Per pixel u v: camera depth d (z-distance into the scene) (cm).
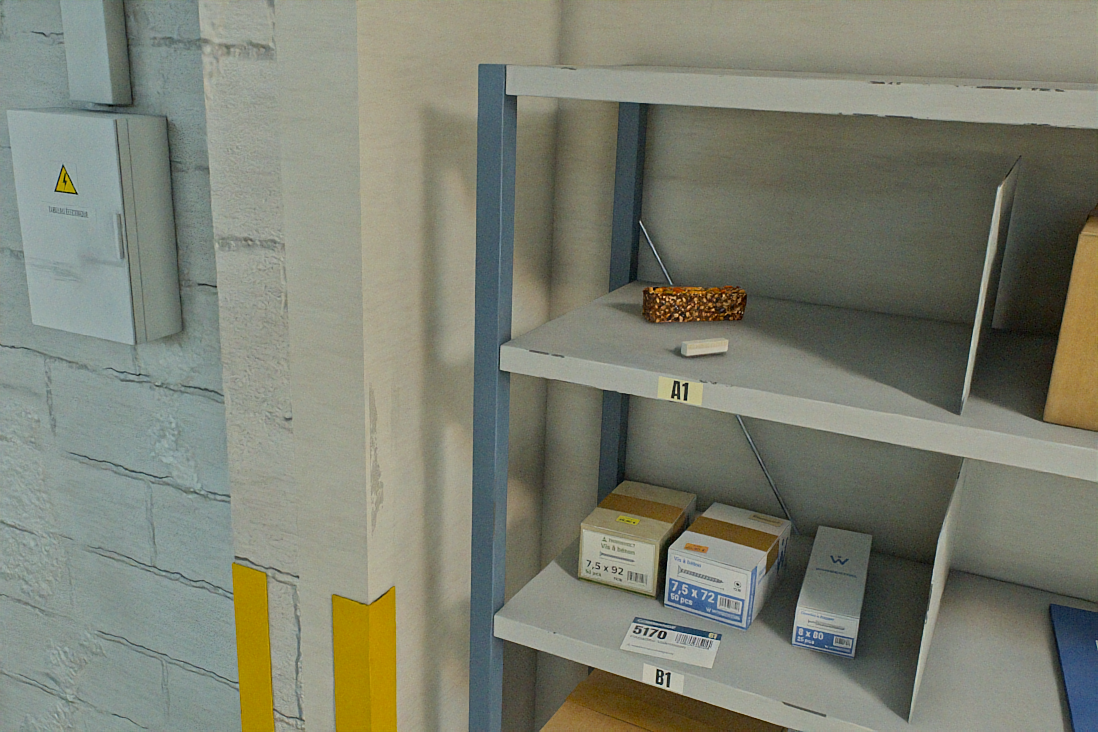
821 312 125.4
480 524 113.6
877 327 119.3
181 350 184.4
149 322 175.4
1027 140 115.5
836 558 121.4
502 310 106.1
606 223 141.0
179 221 176.5
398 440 117.4
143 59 170.8
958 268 122.2
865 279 127.4
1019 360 108.1
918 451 129.9
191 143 170.8
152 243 173.2
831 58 122.5
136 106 174.1
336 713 124.2
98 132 164.2
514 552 151.3
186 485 193.1
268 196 108.7
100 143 164.6
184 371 185.5
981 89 80.6
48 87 182.3
